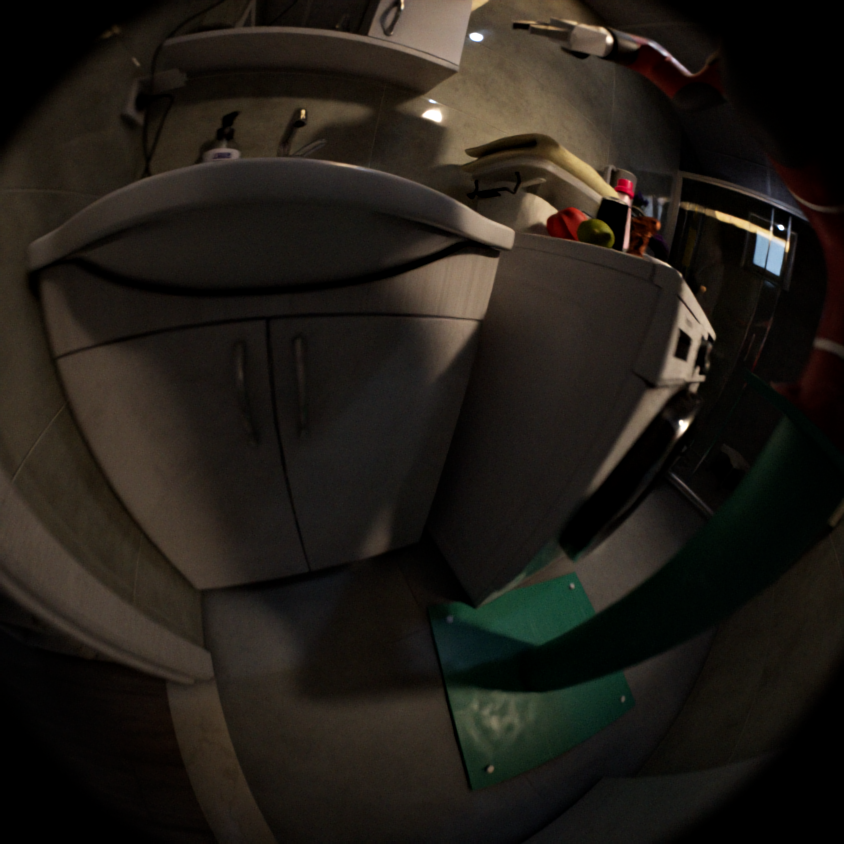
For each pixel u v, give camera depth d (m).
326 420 0.397
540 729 0.362
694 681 0.342
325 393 0.371
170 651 0.277
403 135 0.429
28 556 0.074
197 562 0.440
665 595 0.236
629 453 0.370
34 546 0.088
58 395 0.175
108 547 0.243
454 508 0.713
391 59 0.225
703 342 0.335
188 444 0.313
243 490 0.399
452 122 0.432
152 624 0.267
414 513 0.648
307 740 0.320
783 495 0.106
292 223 0.179
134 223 0.105
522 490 0.489
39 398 0.135
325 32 0.128
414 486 0.582
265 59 0.166
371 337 0.353
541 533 0.447
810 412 0.072
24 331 0.094
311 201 0.153
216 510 0.395
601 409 0.327
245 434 0.349
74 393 0.185
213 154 0.259
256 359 0.301
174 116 0.184
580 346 0.345
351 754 0.311
